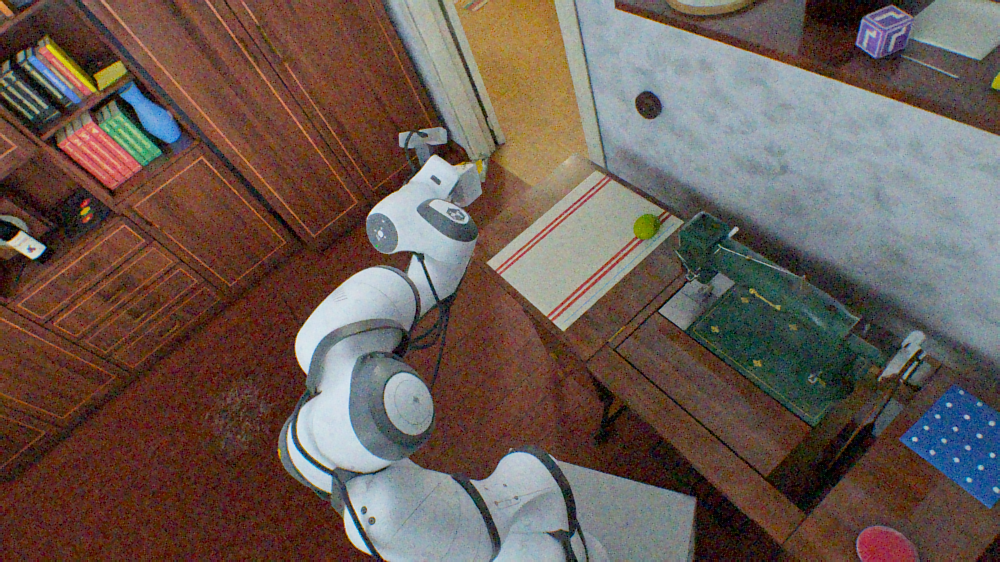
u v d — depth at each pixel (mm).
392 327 656
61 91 1940
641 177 1609
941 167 843
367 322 640
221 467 2221
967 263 920
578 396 1932
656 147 1442
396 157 2688
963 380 928
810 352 1035
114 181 2184
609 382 1128
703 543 1561
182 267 2465
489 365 2115
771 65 973
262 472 2148
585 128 1655
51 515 2352
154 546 2105
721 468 971
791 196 1160
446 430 2014
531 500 722
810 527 879
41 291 2155
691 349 1114
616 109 1471
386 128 2565
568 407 1921
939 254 954
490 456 1906
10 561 2278
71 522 2297
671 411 1056
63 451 2559
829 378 940
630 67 1300
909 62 626
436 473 653
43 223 2234
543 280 1326
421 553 593
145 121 2167
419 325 2330
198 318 2655
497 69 3240
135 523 2194
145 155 2214
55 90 1922
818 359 924
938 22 645
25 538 2324
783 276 905
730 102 1117
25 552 2281
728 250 949
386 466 627
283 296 2693
